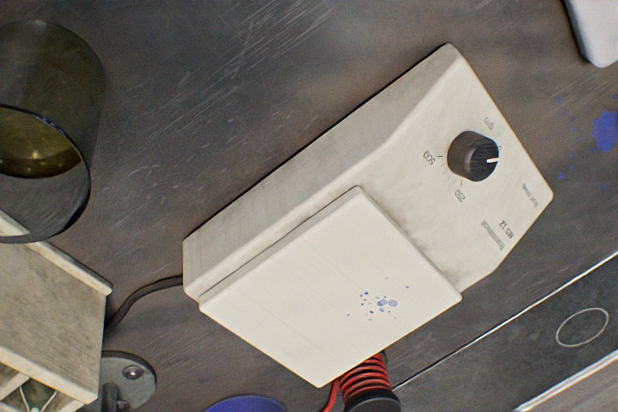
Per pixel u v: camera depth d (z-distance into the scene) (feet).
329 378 1.430
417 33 1.188
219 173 1.304
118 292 1.456
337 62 1.196
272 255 1.177
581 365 2.014
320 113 1.259
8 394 1.202
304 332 1.316
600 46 1.191
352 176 1.138
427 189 1.190
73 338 1.250
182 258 1.427
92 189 1.271
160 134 1.223
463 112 1.168
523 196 1.328
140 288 1.453
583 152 1.447
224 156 1.281
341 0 1.121
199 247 1.298
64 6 1.037
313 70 1.198
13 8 1.022
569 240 1.626
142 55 1.118
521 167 1.295
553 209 1.545
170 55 1.128
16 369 1.122
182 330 1.572
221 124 1.234
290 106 1.237
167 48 1.118
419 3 1.151
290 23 1.132
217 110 1.214
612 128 1.418
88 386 1.206
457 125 1.172
